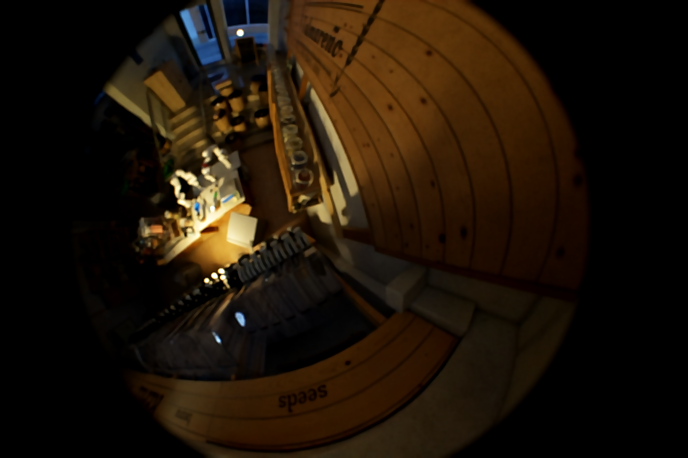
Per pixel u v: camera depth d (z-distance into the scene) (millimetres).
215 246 1795
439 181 156
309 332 1050
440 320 162
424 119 115
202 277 1561
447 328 129
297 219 2481
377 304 605
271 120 1697
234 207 1502
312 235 2591
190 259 1436
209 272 1674
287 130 653
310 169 831
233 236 1326
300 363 487
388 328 273
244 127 1437
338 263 1218
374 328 748
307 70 295
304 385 124
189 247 1175
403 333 219
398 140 204
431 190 183
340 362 204
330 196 739
